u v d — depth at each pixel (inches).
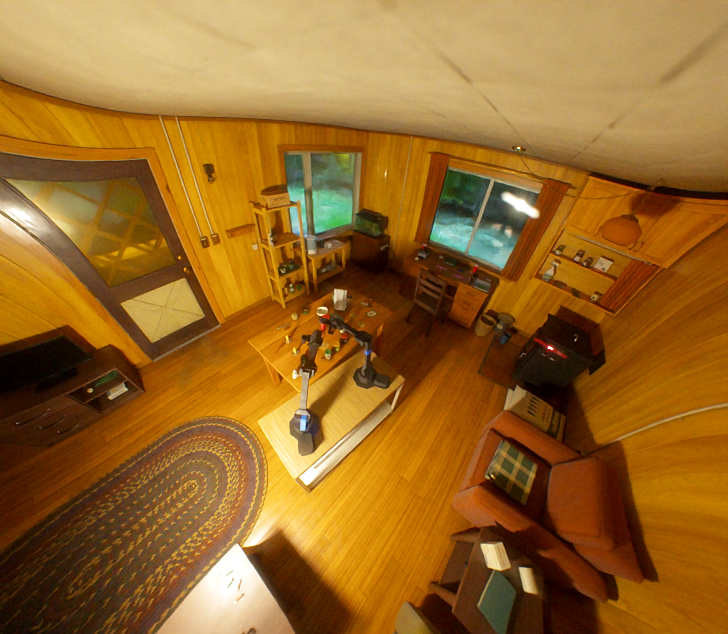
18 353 52.37
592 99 12.44
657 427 46.31
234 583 37.26
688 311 53.56
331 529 57.81
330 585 48.23
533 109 17.91
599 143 24.29
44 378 58.05
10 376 53.27
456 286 142.65
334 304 86.63
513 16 7.04
